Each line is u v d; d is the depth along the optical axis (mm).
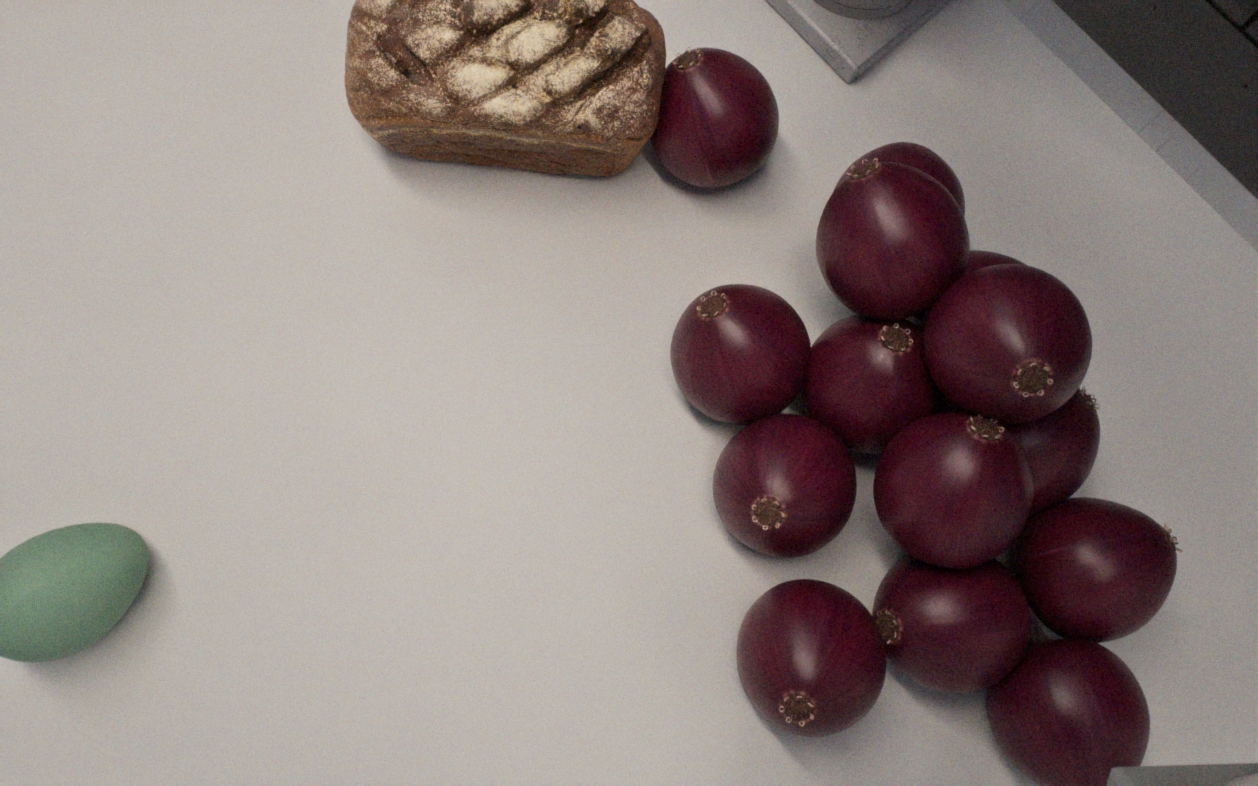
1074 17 1557
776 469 449
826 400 474
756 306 469
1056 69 606
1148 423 554
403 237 538
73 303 511
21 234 518
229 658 476
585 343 533
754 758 489
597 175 547
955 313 422
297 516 496
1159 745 510
